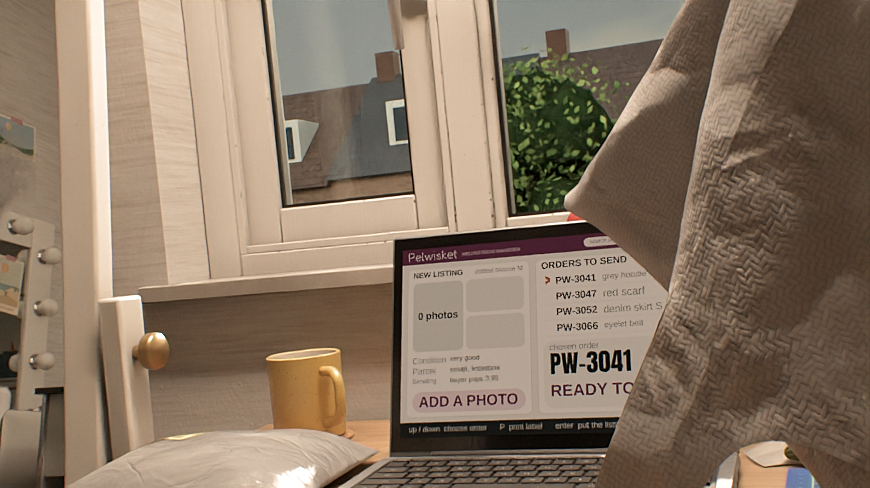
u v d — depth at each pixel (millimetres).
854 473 472
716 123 451
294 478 817
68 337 1070
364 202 1356
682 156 526
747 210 430
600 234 904
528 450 869
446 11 1293
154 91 1329
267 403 1284
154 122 1323
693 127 520
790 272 417
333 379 1042
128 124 1328
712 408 428
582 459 826
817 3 435
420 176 1330
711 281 437
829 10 433
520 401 889
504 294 920
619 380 865
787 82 431
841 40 430
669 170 531
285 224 1394
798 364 410
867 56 430
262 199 1403
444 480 799
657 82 537
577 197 593
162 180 1328
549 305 903
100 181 1085
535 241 923
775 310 418
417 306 946
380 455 990
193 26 1405
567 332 891
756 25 444
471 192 1293
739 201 433
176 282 1338
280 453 848
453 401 910
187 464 826
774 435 411
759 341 420
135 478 813
